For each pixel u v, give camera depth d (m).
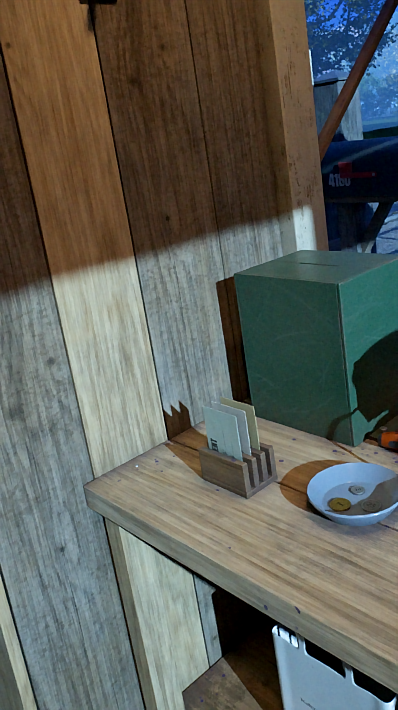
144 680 1.047
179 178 1.023
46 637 0.938
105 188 0.931
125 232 0.962
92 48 0.895
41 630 0.931
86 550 0.971
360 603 0.652
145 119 0.968
